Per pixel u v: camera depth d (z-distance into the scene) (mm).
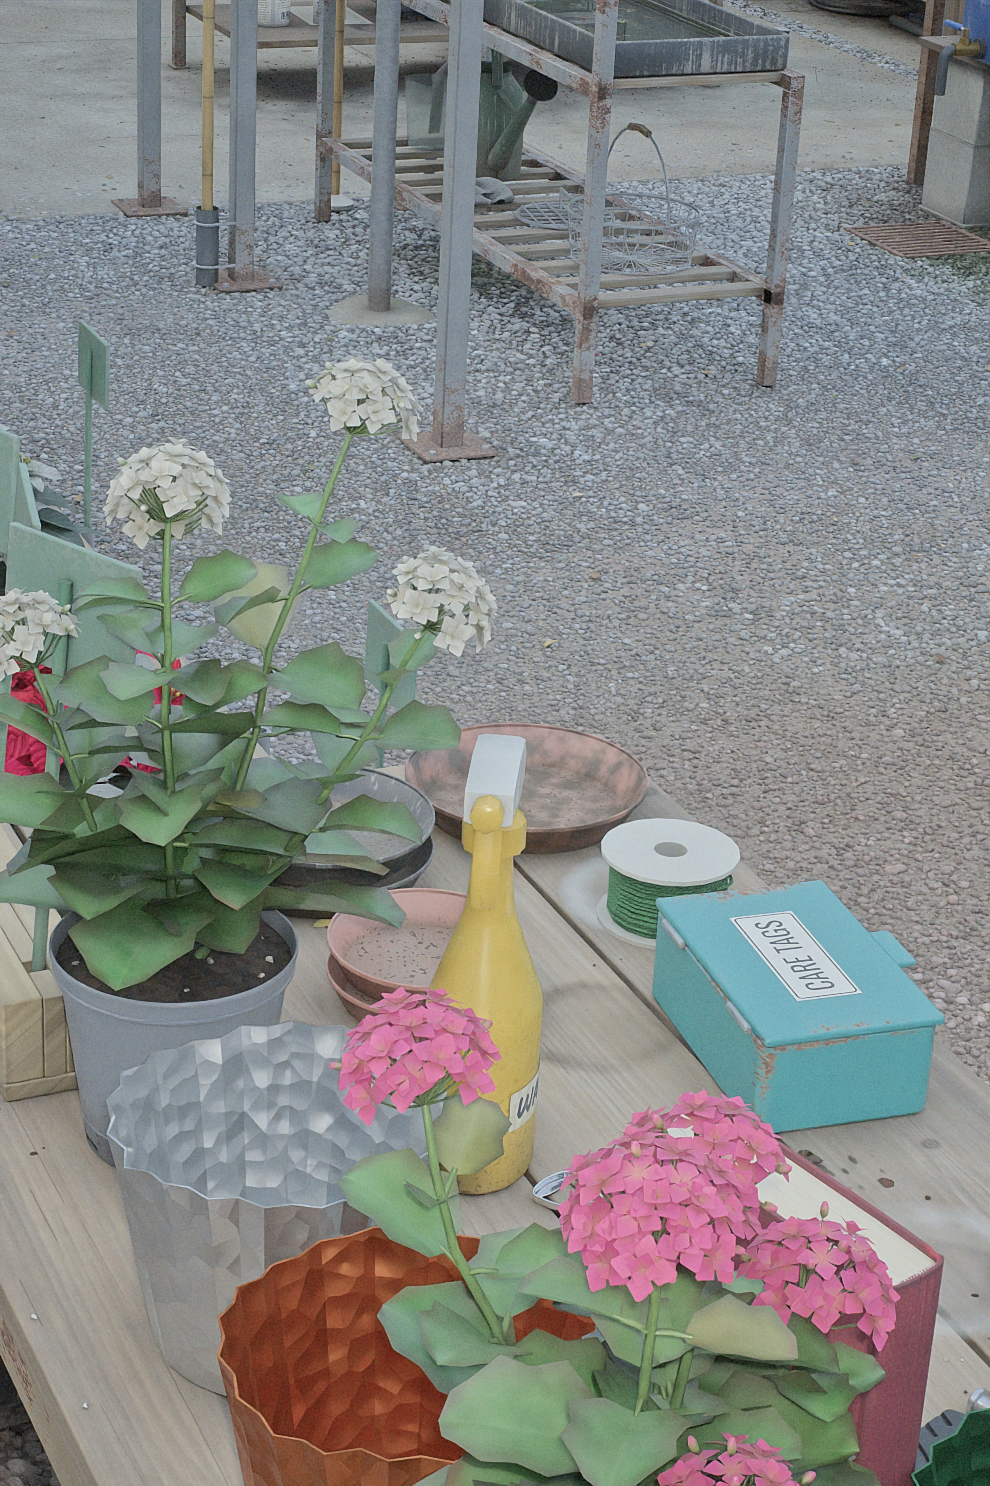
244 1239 1331
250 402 5319
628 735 4058
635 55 5195
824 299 6148
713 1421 990
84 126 7235
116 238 6287
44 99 7487
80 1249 1499
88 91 7599
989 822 3856
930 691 4255
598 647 4344
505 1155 1555
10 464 1721
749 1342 945
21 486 1654
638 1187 898
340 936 1748
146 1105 1427
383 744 1449
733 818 3832
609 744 2041
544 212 5933
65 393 5316
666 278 5542
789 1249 1025
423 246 6376
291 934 1573
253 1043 1464
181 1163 1458
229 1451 1358
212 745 1507
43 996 1606
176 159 6970
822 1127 1643
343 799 1934
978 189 6735
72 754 1498
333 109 6534
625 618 4451
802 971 1670
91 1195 1545
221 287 5967
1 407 5209
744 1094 1636
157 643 1468
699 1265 895
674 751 4017
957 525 4912
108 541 4637
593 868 1922
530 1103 1559
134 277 6020
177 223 6444
